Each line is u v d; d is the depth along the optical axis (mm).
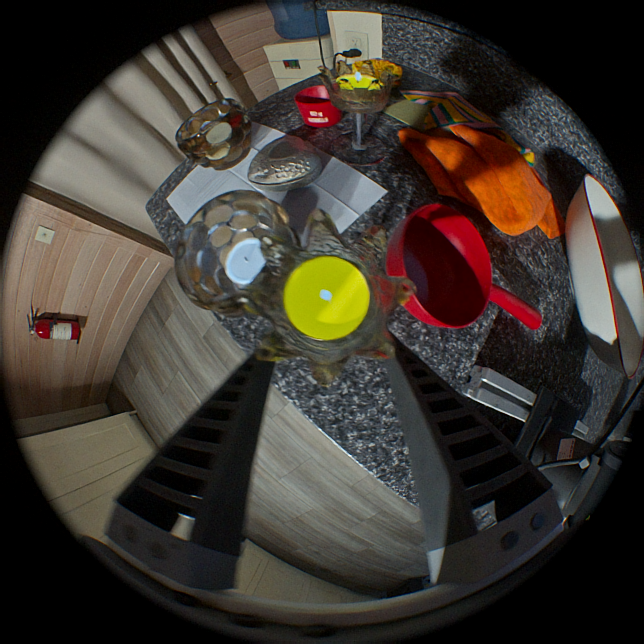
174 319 1241
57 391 680
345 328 101
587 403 143
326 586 886
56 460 307
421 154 186
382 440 190
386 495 1024
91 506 335
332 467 1075
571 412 124
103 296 864
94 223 540
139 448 1026
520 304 150
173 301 1250
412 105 200
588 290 103
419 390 65
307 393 201
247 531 1113
